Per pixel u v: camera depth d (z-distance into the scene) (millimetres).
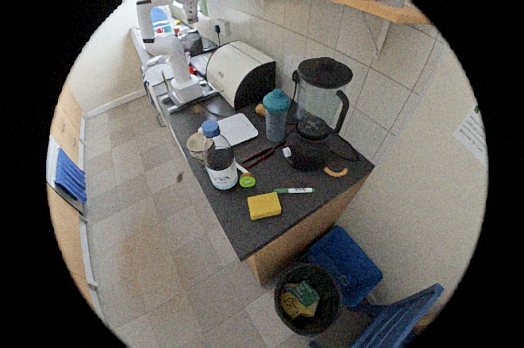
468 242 493
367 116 662
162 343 1037
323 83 444
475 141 393
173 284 1261
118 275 1272
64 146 1533
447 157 481
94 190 1708
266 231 574
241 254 534
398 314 605
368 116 658
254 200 591
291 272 836
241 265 1350
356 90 651
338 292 768
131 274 1284
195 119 889
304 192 647
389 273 914
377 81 570
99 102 2383
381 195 763
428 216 607
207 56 1314
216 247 1424
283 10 748
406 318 496
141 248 1402
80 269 1080
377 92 587
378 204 798
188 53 1263
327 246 1325
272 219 597
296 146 643
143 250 1393
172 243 1435
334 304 781
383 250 888
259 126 858
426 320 683
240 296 1230
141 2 629
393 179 680
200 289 1250
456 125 426
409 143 569
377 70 552
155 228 1503
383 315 785
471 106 369
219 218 598
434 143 500
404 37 439
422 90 467
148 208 1609
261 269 823
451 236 550
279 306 743
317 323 792
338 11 558
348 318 1140
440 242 597
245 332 1103
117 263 1323
